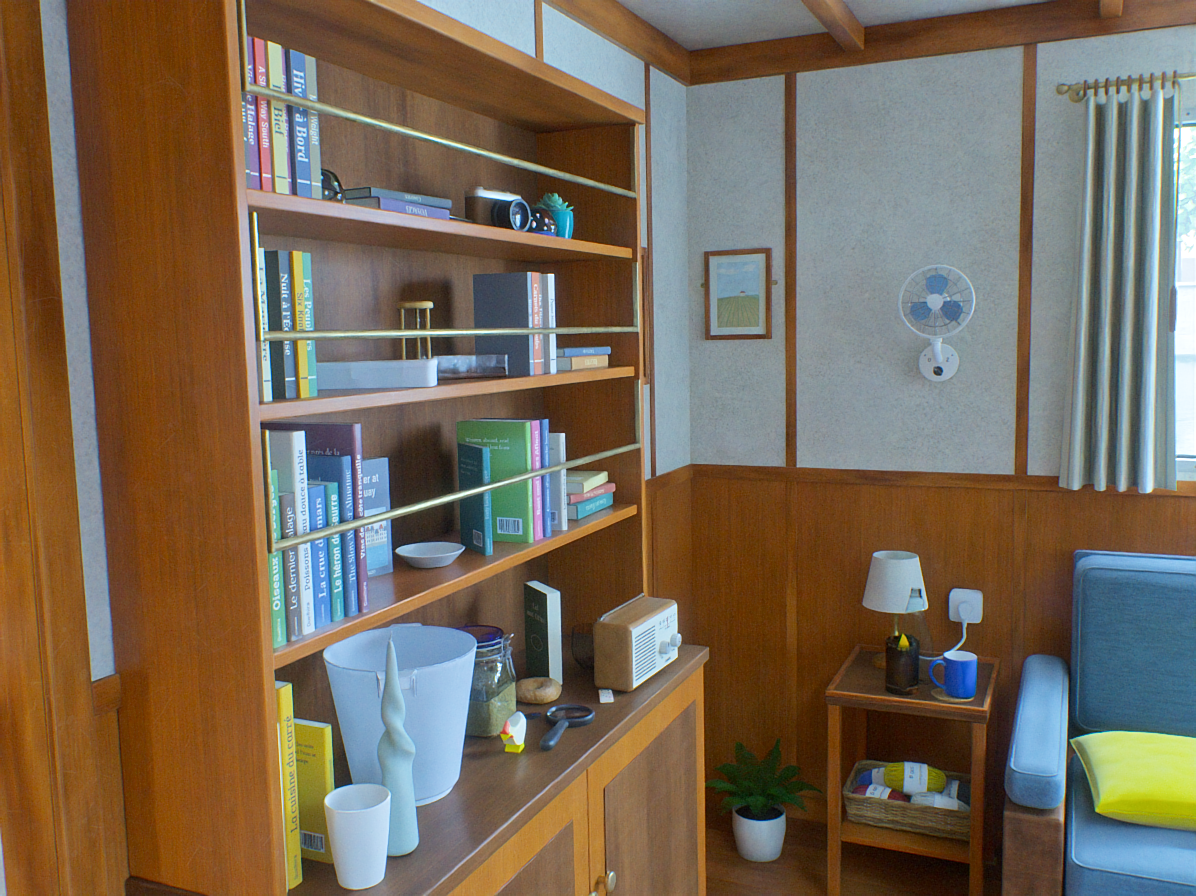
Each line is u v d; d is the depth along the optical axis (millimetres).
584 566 2297
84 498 1252
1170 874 1998
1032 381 2782
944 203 2824
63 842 1226
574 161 2203
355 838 1261
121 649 1286
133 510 1251
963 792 2733
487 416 2079
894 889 2763
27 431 1175
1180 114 2425
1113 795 2137
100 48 1194
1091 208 2578
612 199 2177
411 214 1457
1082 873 2044
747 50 2977
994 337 2809
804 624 3111
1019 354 2784
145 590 1258
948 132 2801
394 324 1790
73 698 1230
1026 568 2839
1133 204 2521
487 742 1730
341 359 1664
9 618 1223
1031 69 2698
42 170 1176
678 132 3036
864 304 2939
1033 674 2606
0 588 1223
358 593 1400
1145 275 2541
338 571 1365
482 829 1426
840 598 3058
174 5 1143
